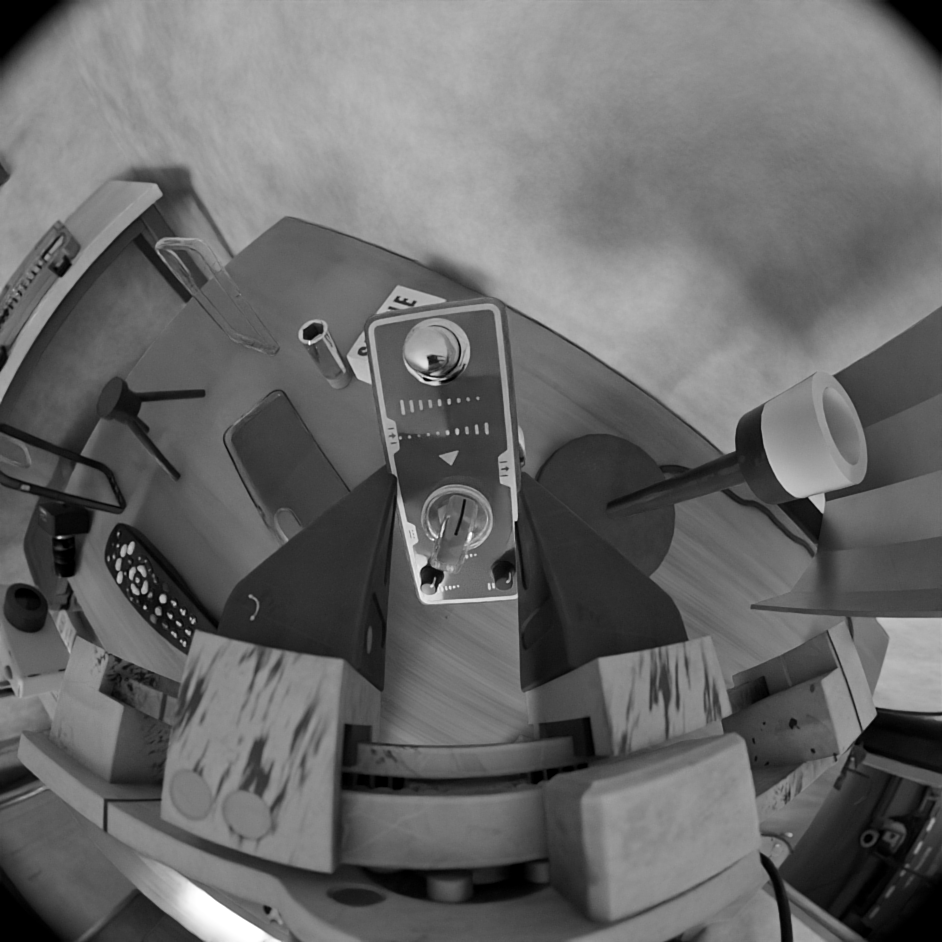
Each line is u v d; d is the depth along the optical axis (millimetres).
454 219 258
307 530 65
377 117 177
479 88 130
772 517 280
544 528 75
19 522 457
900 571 50
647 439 297
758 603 94
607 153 139
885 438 74
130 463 254
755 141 78
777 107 54
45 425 502
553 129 141
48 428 517
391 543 82
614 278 227
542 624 64
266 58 119
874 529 74
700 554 271
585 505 255
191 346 294
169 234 380
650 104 96
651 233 173
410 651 238
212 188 360
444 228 275
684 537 275
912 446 60
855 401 88
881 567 60
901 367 60
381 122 181
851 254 84
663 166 127
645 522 256
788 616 258
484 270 302
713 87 66
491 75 118
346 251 338
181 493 253
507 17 74
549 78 107
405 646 238
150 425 267
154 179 387
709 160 106
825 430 66
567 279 256
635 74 83
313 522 67
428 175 222
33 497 509
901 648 233
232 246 548
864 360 77
